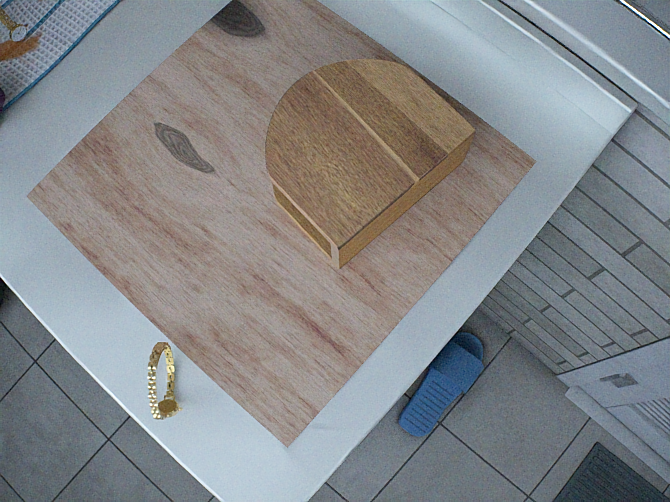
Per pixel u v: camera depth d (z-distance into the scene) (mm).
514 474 1344
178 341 560
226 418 544
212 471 532
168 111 619
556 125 616
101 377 553
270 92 624
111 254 581
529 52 606
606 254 839
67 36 644
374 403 547
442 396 1369
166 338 562
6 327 1431
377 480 1344
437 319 566
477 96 624
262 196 595
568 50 587
